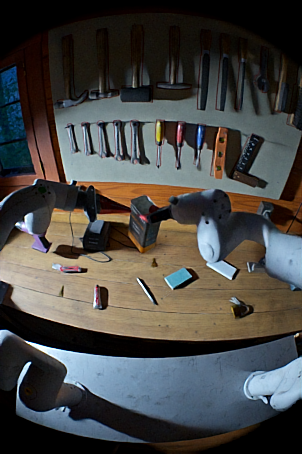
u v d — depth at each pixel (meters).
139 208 0.668
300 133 0.610
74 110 0.687
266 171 0.785
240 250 1.040
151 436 0.403
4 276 0.881
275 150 0.703
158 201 1.030
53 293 0.843
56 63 0.525
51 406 0.299
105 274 0.932
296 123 0.539
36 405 0.268
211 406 0.480
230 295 0.849
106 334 0.752
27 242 1.057
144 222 0.656
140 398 0.520
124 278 0.920
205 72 0.513
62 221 1.175
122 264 0.975
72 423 0.416
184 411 0.476
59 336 1.134
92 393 0.522
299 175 0.787
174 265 0.974
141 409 0.487
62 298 0.830
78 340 1.098
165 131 0.735
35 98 0.646
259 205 0.958
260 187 0.851
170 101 0.642
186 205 0.437
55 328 0.971
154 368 0.606
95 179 0.931
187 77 0.563
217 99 0.607
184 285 0.895
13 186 1.013
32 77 0.568
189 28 0.407
